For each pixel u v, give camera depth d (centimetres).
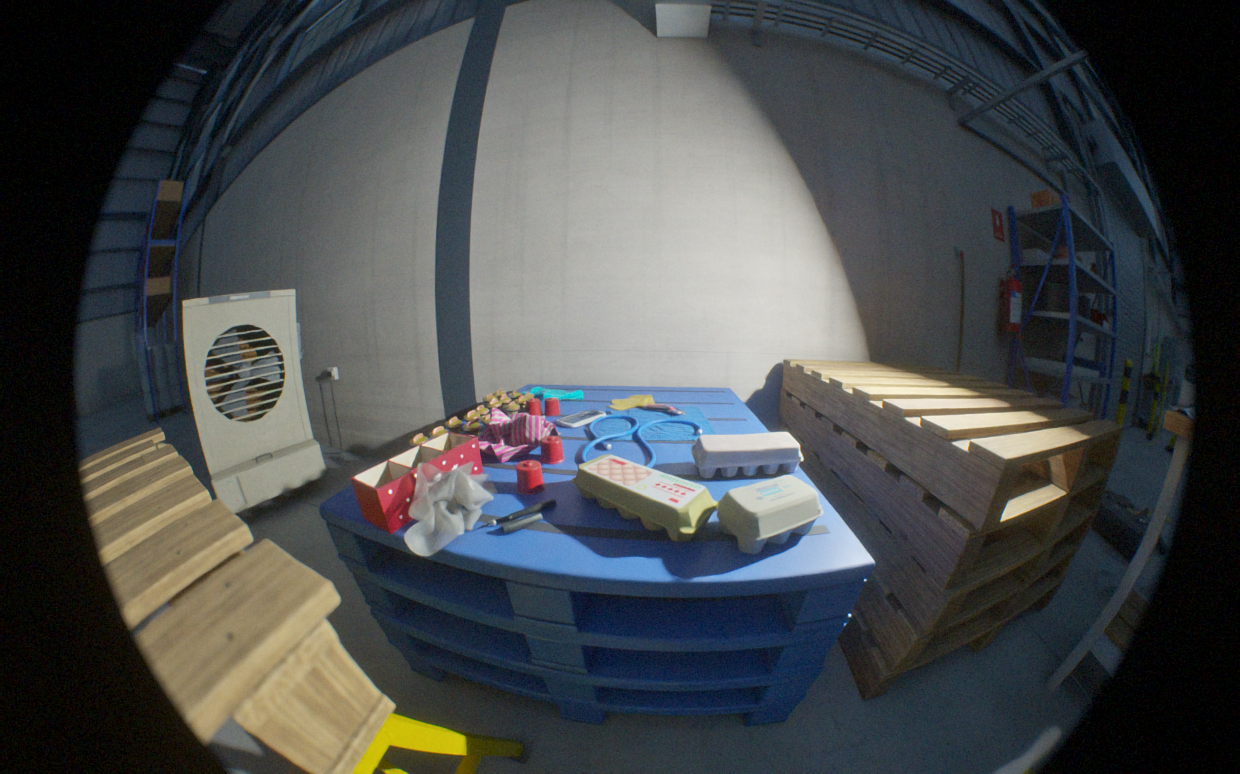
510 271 154.0
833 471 97.1
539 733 46.6
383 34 132.8
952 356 138.5
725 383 155.8
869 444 74.7
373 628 64.9
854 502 80.1
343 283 164.4
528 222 148.1
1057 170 81.5
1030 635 31.5
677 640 41.0
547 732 47.2
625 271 149.4
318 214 155.6
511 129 137.5
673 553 43.0
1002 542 40.7
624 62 124.1
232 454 85.5
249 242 167.0
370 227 154.9
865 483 73.3
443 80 130.6
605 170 139.6
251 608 7.4
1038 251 94.1
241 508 80.7
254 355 120.3
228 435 84.0
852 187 128.0
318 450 132.4
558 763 39.2
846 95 114.5
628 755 42.6
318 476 131.0
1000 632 41.2
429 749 19.2
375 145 142.5
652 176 138.5
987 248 120.1
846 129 120.3
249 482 88.1
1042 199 77.4
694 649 40.5
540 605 40.9
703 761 39.9
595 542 45.5
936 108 103.6
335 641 11.2
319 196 152.6
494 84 131.0
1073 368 77.8
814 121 122.0
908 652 40.2
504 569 39.3
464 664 52.9
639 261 147.8
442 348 165.6
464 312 160.2
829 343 146.6
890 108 111.4
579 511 53.7
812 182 130.5
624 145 136.0
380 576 46.2
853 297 140.4
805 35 106.5
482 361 165.0
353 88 131.1
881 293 137.9
